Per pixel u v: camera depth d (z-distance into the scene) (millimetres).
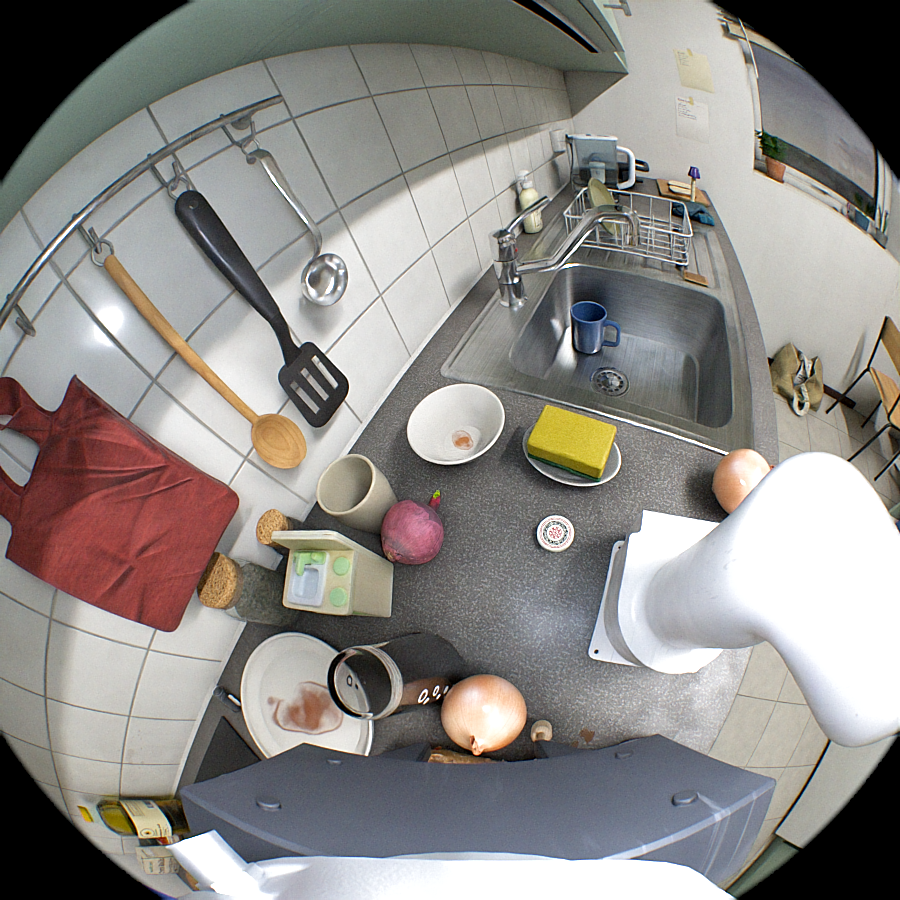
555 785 54
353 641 345
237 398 260
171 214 167
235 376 305
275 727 291
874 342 552
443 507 407
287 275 313
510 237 452
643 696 234
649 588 220
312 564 302
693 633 140
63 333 120
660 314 589
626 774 50
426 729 273
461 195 509
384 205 382
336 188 307
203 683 324
